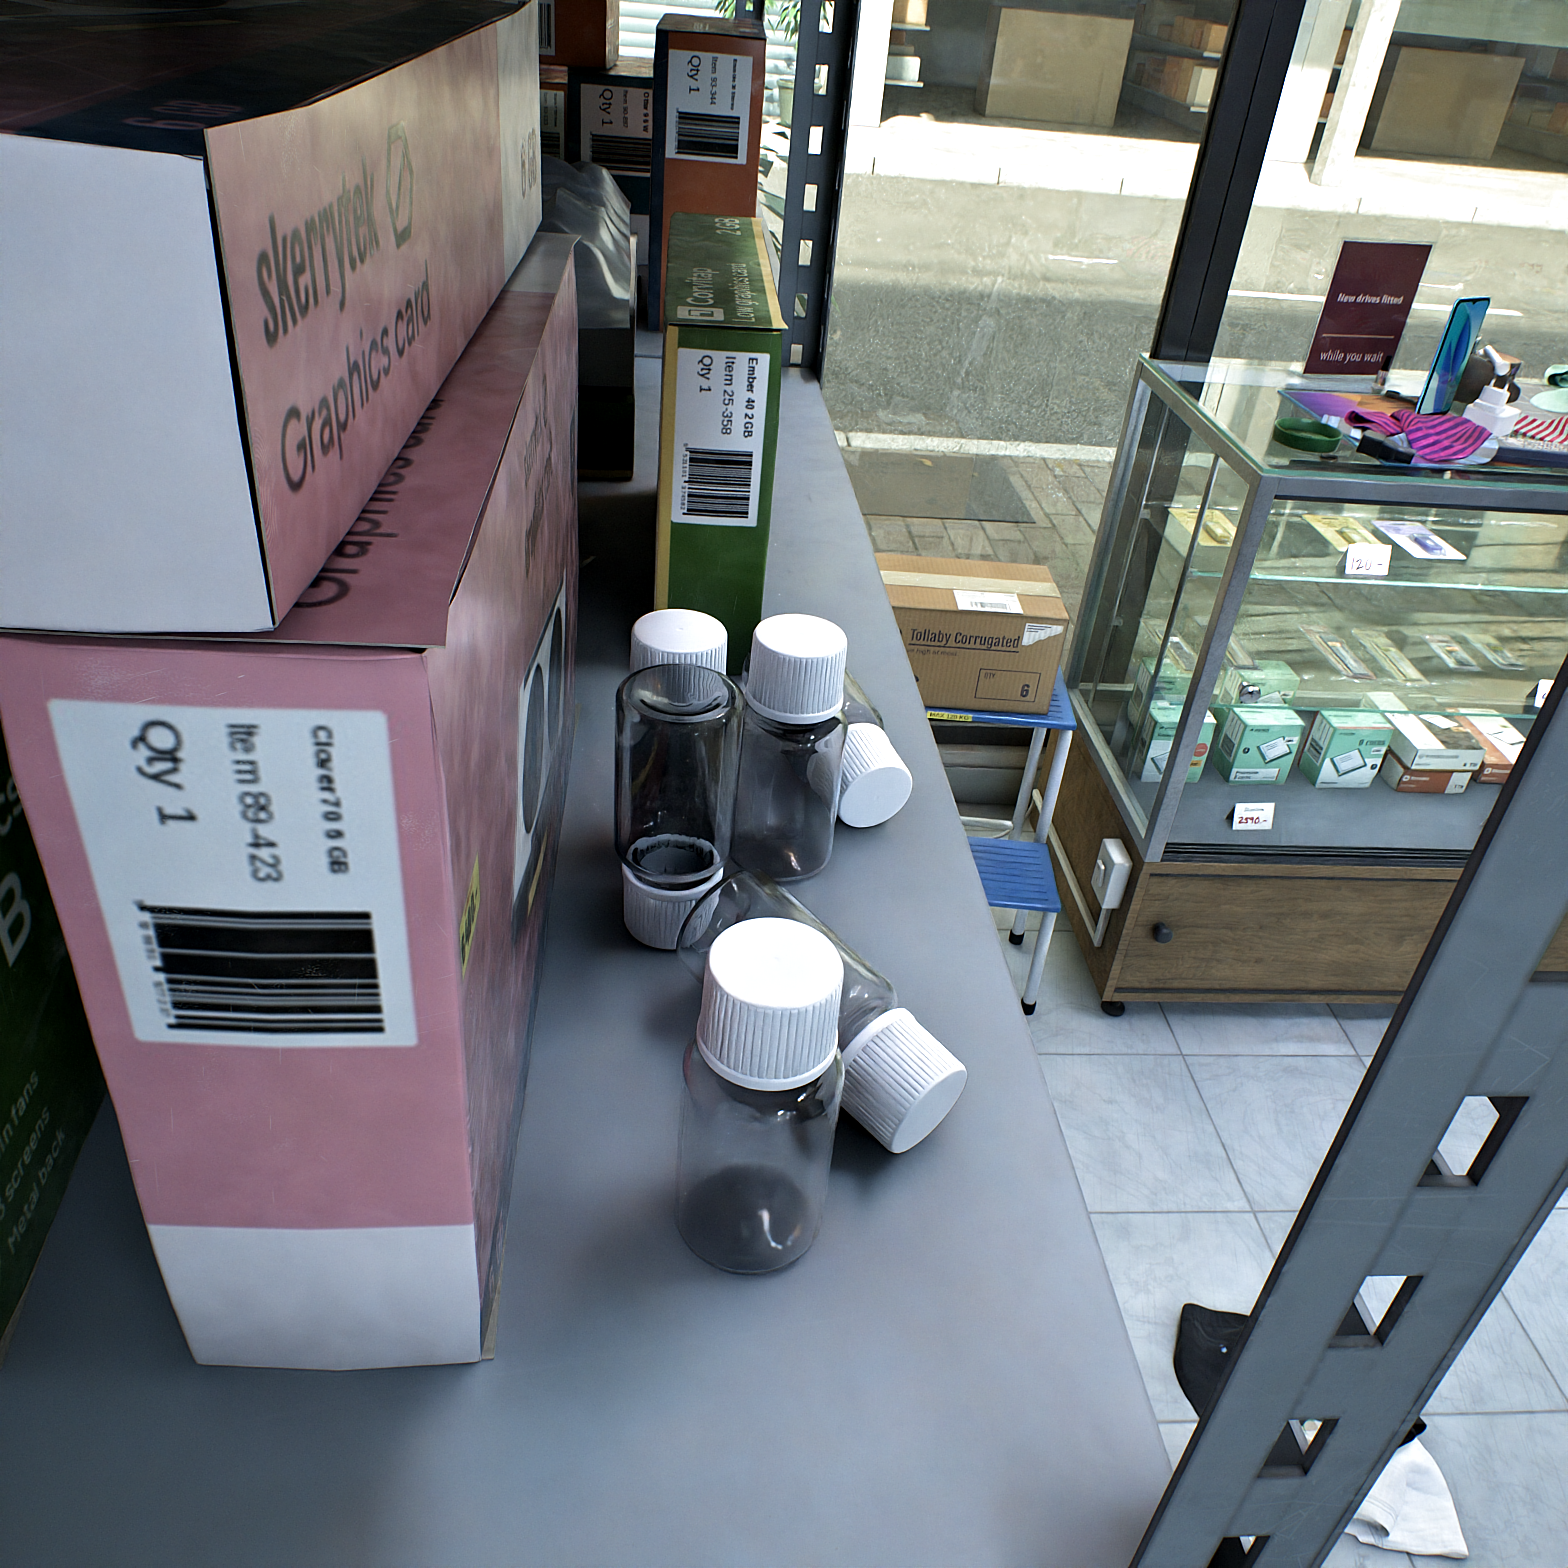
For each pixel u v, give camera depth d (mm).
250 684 196
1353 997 2108
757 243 628
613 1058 385
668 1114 368
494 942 287
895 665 606
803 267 959
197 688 195
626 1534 273
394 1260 274
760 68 941
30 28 228
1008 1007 417
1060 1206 353
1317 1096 2012
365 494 234
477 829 248
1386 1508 1448
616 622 618
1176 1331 1647
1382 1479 1473
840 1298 324
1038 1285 332
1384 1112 167
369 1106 248
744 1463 287
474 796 242
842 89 894
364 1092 245
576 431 477
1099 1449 297
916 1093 345
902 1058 351
